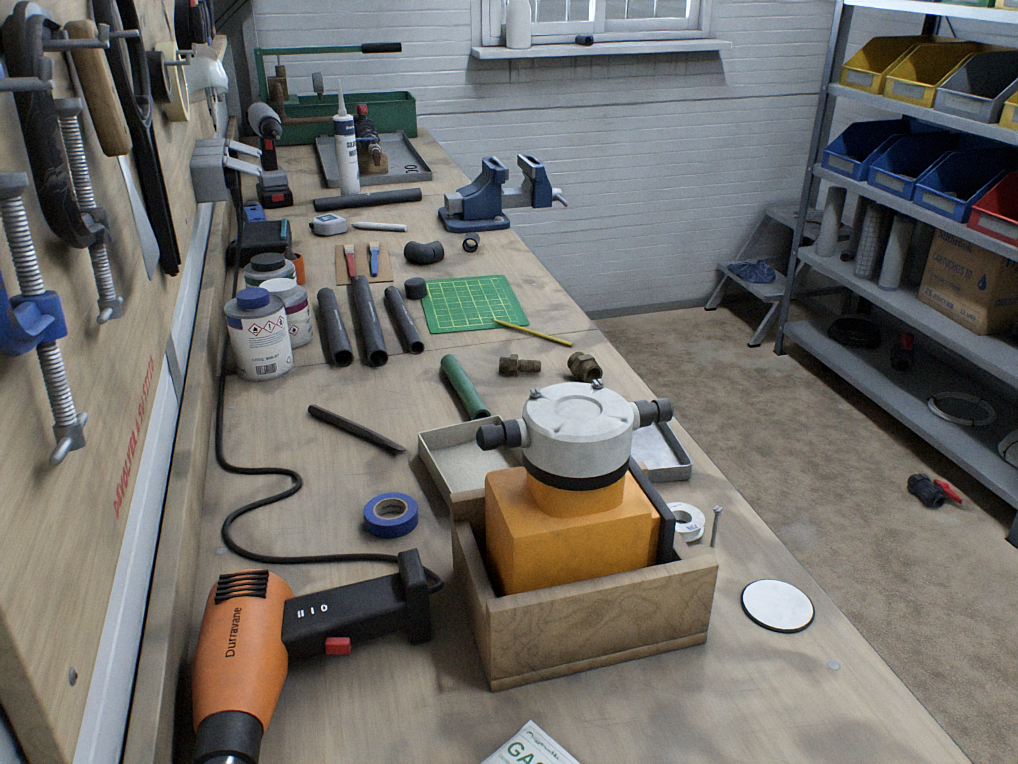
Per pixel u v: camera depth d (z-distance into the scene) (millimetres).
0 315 362
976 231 2224
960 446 2422
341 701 708
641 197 3309
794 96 3282
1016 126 2078
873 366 2871
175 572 752
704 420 2795
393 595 741
